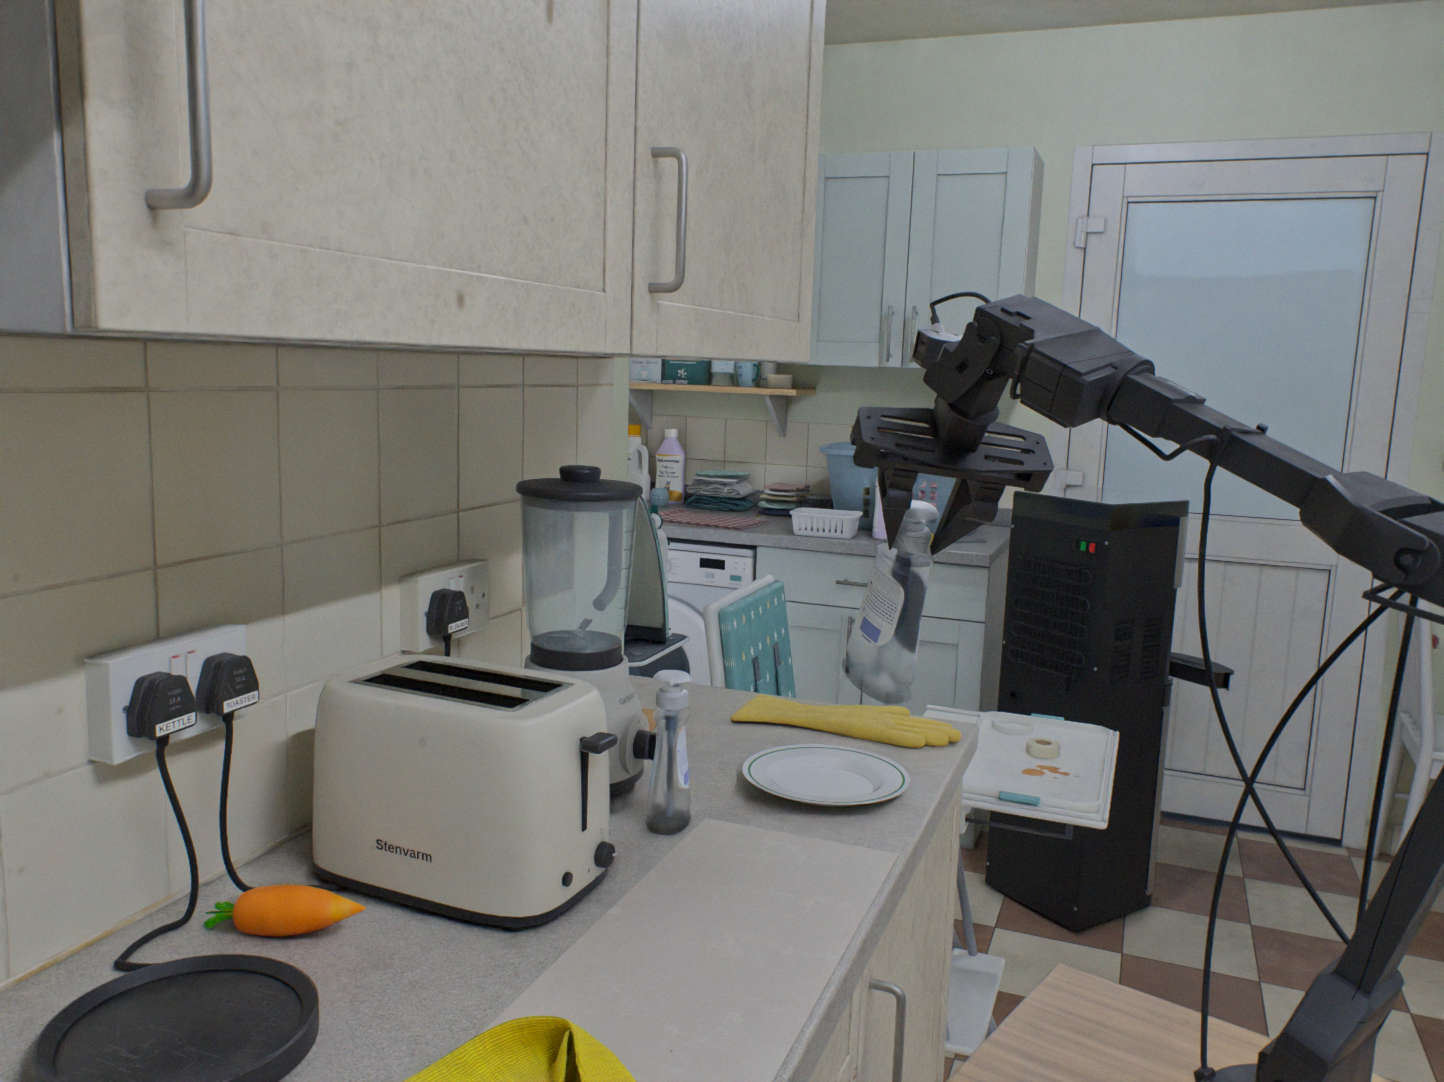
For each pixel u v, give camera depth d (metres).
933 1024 1.611
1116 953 2.824
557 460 1.635
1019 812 1.744
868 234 3.508
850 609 3.370
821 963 0.967
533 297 0.931
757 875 1.128
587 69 0.988
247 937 0.982
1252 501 3.507
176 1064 0.782
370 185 0.738
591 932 1.005
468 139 0.834
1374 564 0.588
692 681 3.530
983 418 0.832
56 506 0.899
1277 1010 2.599
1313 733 3.521
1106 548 2.751
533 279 0.934
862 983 1.116
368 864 1.045
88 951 0.953
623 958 0.964
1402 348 3.312
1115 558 2.765
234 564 1.076
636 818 1.261
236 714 1.059
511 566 1.542
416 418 1.318
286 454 1.128
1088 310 3.585
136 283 0.576
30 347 0.867
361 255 0.733
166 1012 0.841
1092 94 3.501
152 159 0.579
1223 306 3.465
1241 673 3.584
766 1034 0.862
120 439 0.948
